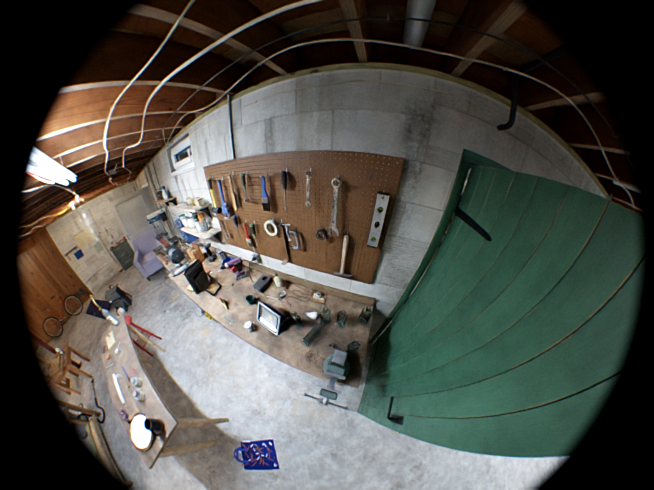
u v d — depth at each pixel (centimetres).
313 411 93.7
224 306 98.4
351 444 65.8
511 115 17.3
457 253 49.4
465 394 19.2
